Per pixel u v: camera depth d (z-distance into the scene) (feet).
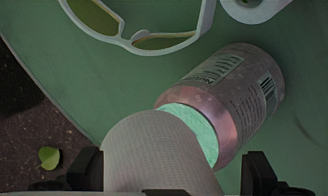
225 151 1.471
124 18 1.909
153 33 1.860
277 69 1.674
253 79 1.582
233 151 1.487
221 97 1.473
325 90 1.687
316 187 1.812
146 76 1.952
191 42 1.677
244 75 1.572
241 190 0.781
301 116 1.750
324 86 1.684
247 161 0.744
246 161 0.744
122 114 2.055
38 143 5.975
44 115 5.796
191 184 0.748
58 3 2.009
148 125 0.876
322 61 1.660
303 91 1.718
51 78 2.145
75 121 2.167
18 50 2.170
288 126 1.781
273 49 1.714
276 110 1.713
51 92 2.170
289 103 1.752
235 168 1.922
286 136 1.796
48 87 2.168
